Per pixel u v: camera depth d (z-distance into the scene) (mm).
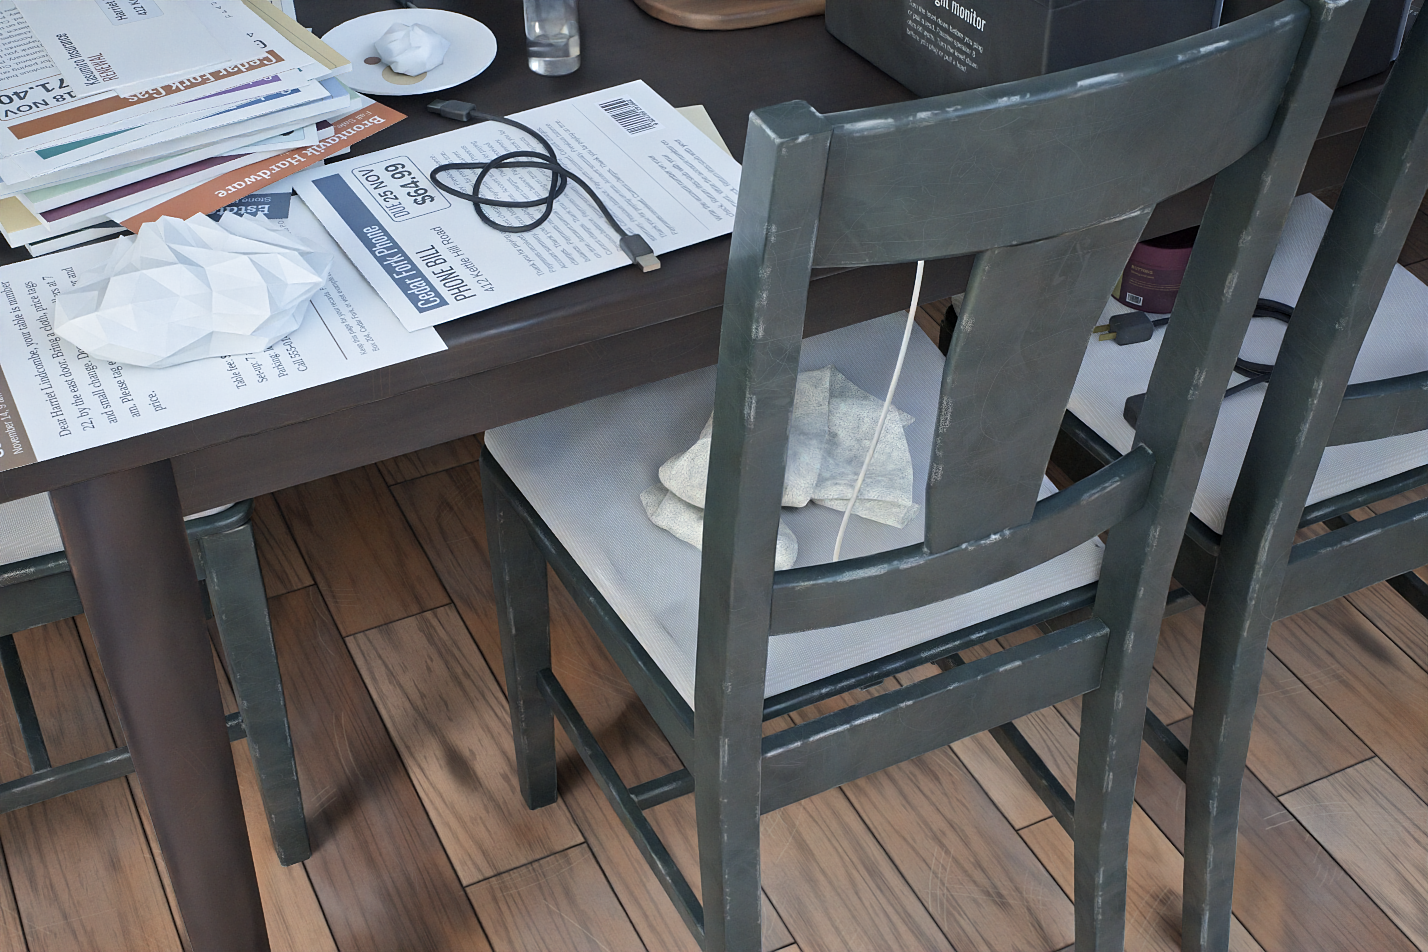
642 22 1514
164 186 1264
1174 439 1327
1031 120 996
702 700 1326
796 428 1568
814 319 1383
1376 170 1241
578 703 2006
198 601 1268
